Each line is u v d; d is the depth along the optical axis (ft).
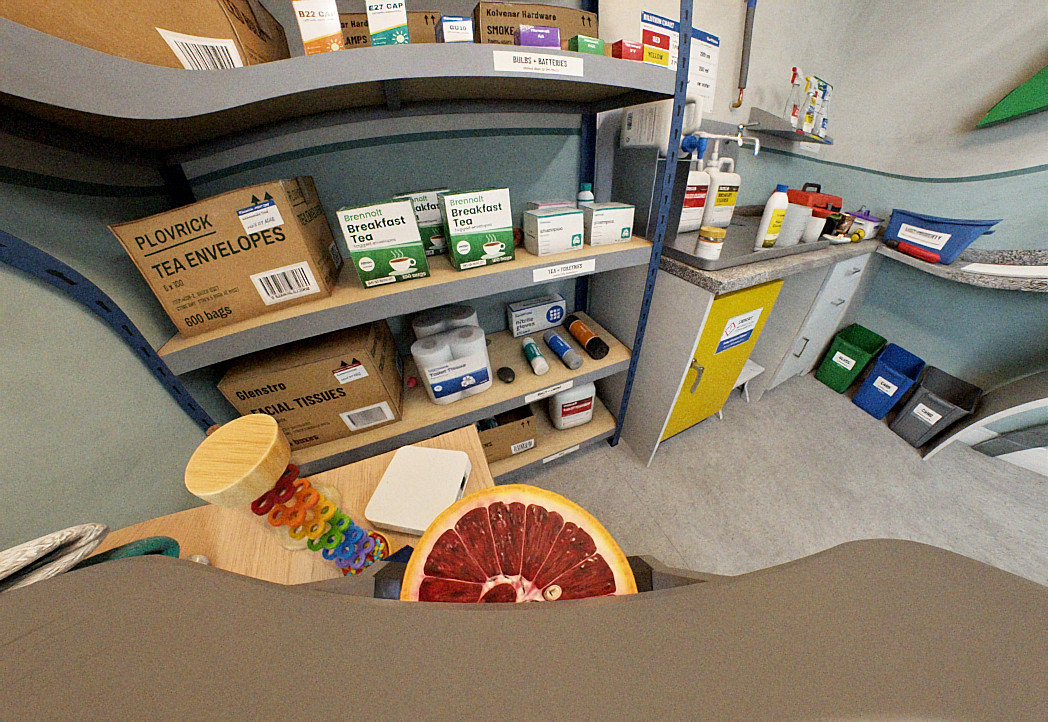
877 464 3.461
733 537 3.045
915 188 3.360
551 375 3.007
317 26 0.980
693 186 3.043
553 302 3.590
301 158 2.037
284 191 1.380
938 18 2.869
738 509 3.316
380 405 2.353
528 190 2.992
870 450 3.685
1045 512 2.664
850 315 4.767
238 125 1.529
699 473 3.792
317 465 2.231
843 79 3.669
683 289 2.526
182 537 0.781
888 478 3.231
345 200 2.362
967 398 3.208
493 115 2.457
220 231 1.301
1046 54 2.565
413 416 2.597
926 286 3.607
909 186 3.425
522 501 0.284
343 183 2.283
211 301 1.443
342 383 2.097
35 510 0.815
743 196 4.327
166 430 1.339
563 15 1.688
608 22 2.277
